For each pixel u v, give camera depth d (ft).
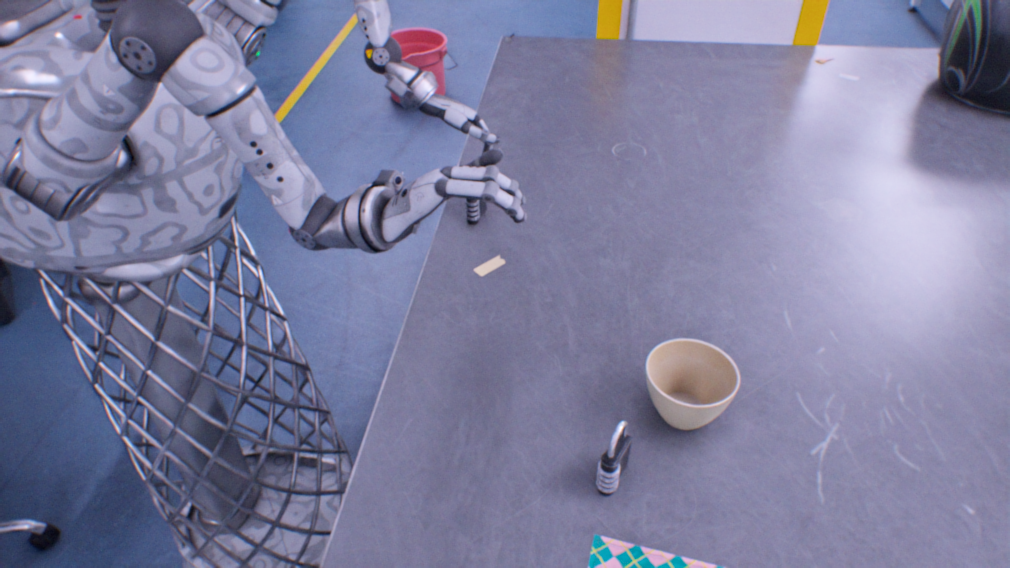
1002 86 4.291
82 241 2.924
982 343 2.958
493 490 2.481
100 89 2.037
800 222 3.631
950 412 2.690
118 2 2.623
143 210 2.824
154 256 3.068
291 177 2.177
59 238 2.916
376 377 6.628
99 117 2.109
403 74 3.417
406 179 9.234
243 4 3.194
